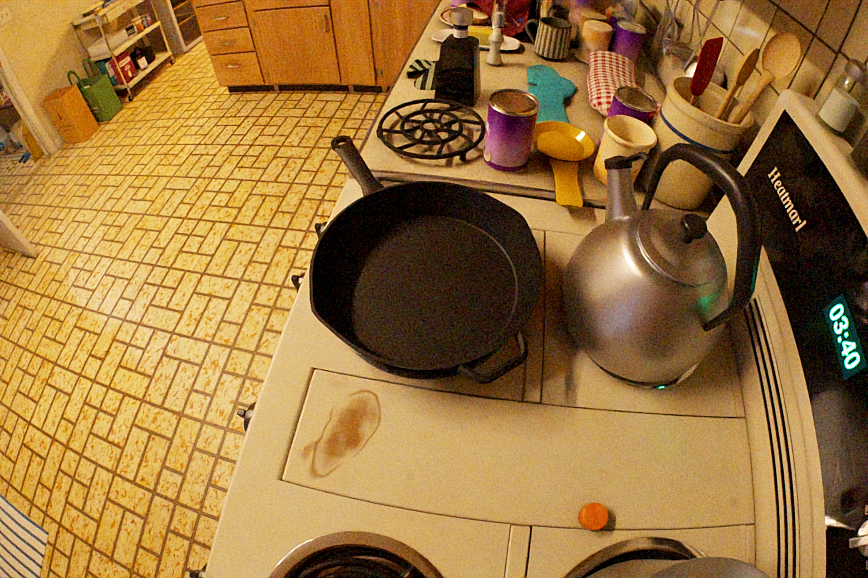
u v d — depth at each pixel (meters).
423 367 0.371
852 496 0.196
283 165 2.026
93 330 1.425
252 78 2.351
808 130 0.313
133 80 2.594
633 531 0.330
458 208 0.531
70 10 1.969
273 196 1.886
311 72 2.286
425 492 0.359
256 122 2.290
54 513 0.955
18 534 0.856
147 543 0.970
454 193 0.521
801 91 0.373
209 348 1.407
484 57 0.857
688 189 0.538
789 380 0.330
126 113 2.514
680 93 0.528
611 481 0.361
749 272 0.279
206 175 2.000
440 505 0.352
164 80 2.799
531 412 0.407
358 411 0.406
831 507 0.216
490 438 0.391
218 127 2.280
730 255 0.482
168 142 2.217
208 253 1.677
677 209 0.574
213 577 0.296
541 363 0.440
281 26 2.032
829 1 0.283
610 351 0.390
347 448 0.383
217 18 1.956
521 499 0.355
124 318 1.468
